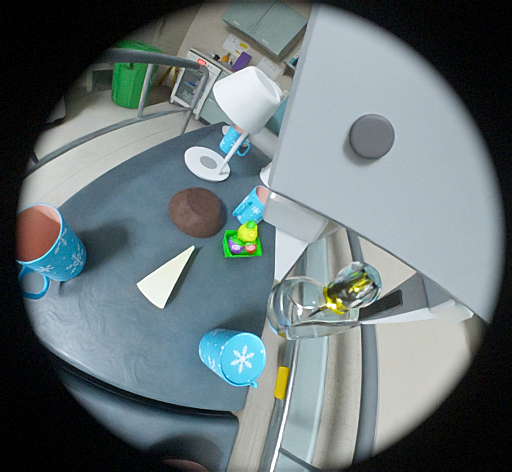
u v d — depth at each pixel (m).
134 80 0.888
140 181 0.336
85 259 0.194
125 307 0.218
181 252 0.344
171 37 1.022
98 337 0.163
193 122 1.797
